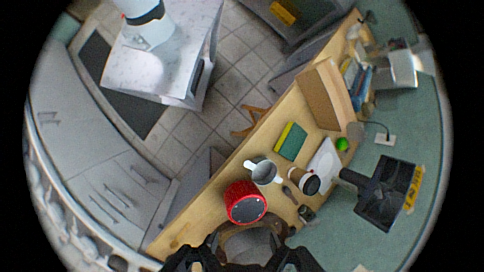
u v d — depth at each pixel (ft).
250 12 3.285
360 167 1.350
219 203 1.102
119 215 1.186
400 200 0.303
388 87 1.063
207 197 1.064
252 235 1.030
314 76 0.840
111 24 1.952
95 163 1.376
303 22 3.156
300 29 3.176
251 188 0.973
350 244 0.765
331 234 1.082
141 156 3.256
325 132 1.289
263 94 3.914
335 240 0.970
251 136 1.082
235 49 3.463
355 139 1.298
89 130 1.610
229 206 0.863
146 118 3.164
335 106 0.854
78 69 1.843
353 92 1.098
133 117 3.037
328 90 0.814
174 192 3.048
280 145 1.059
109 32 2.039
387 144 1.037
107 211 1.034
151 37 0.797
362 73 1.122
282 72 2.780
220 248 1.148
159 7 0.550
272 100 4.018
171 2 0.842
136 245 1.018
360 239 0.703
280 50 3.802
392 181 0.438
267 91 3.930
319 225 1.333
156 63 0.993
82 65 1.896
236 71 3.599
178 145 3.544
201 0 0.932
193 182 2.058
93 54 2.006
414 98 0.655
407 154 0.658
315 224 1.206
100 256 0.620
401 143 0.808
